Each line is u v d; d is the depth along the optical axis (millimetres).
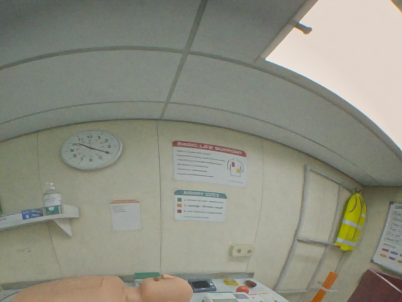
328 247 867
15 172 539
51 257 903
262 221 797
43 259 907
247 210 756
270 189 654
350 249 791
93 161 543
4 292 967
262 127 316
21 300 529
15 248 839
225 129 416
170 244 898
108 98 215
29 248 850
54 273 976
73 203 710
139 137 482
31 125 316
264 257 965
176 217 791
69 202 704
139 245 894
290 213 745
